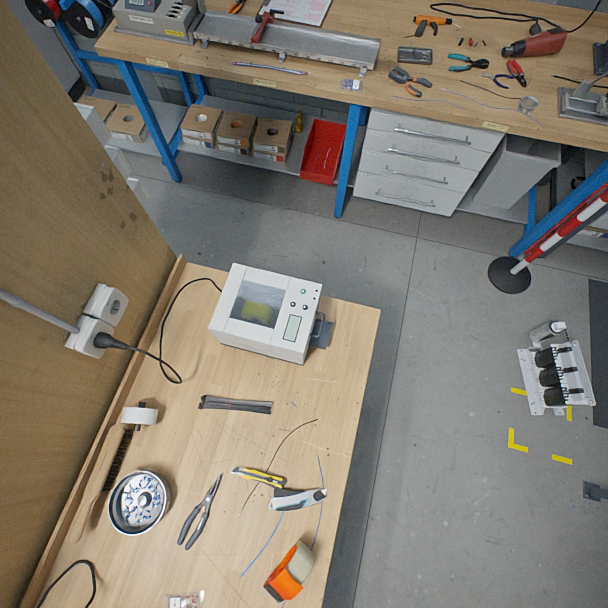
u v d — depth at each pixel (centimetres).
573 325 200.8
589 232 196.4
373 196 202.1
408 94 141.9
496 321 201.7
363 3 163.9
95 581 85.4
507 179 185.1
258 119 231.7
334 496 93.7
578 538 162.9
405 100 140.7
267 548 89.5
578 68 147.5
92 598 82.1
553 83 144.2
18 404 69.0
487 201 203.9
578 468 173.6
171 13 148.1
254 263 215.6
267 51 151.6
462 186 178.2
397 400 185.6
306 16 159.7
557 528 164.3
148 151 241.3
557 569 158.5
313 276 212.3
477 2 161.0
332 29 157.0
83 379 86.5
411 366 192.2
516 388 187.9
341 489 94.3
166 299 111.7
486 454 176.0
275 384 104.5
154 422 96.2
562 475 172.5
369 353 107.9
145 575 87.4
